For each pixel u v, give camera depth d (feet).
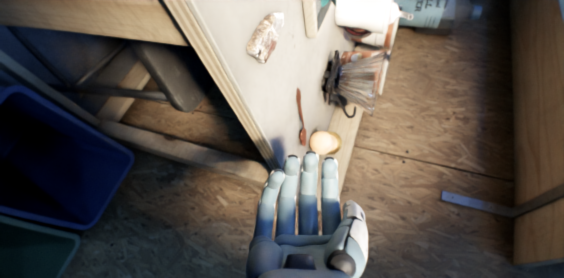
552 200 1.314
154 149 2.178
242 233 1.938
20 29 2.400
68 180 2.236
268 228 0.704
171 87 1.726
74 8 0.752
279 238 0.668
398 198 1.858
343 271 0.503
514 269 1.532
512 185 1.760
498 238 1.627
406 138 2.066
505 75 2.174
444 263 1.619
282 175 0.704
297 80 1.199
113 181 2.159
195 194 2.163
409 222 1.770
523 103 1.868
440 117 2.099
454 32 2.496
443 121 2.078
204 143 2.397
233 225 1.980
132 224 2.134
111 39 3.244
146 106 2.764
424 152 1.985
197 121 2.538
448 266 1.607
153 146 2.194
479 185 1.800
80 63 2.976
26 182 2.298
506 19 2.460
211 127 2.472
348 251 0.524
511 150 1.872
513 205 1.700
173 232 2.038
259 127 0.940
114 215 2.204
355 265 0.512
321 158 2.044
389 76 2.385
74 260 2.071
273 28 0.820
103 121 2.445
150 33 0.733
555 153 1.393
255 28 0.761
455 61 2.333
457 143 1.971
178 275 1.875
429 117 2.117
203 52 0.656
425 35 2.543
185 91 1.860
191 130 2.498
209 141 2.398
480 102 2.098
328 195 0.789
